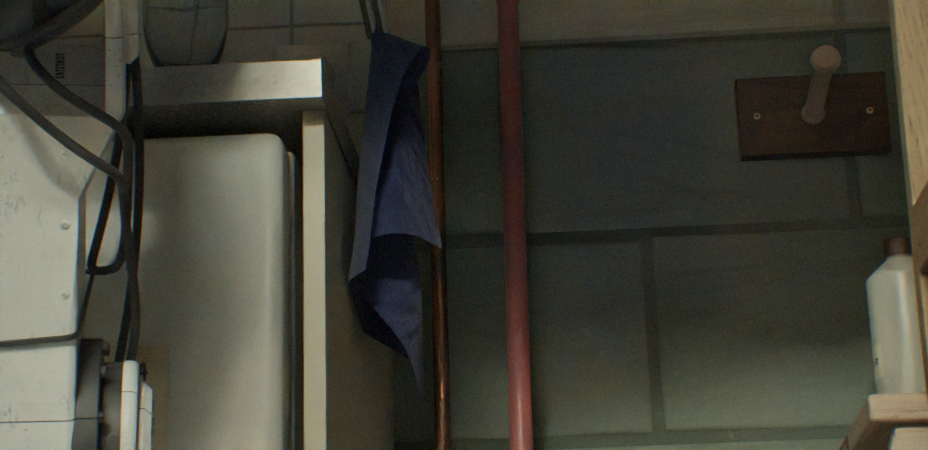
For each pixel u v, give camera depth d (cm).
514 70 202.2
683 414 195.9
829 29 206.7
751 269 199.7
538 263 201.5
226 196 146.7
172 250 145.7
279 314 144.3
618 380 197.4
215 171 147.3
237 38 209.5
